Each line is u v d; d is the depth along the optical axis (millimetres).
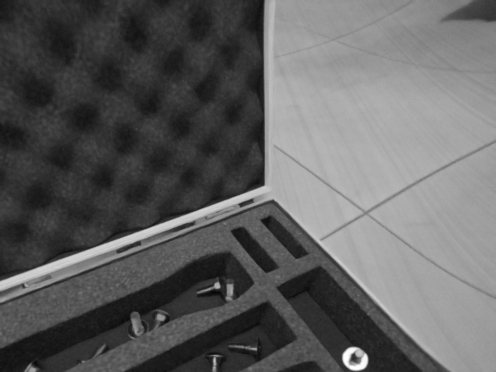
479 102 568
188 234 307
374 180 449
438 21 781
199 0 231
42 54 209
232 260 299
